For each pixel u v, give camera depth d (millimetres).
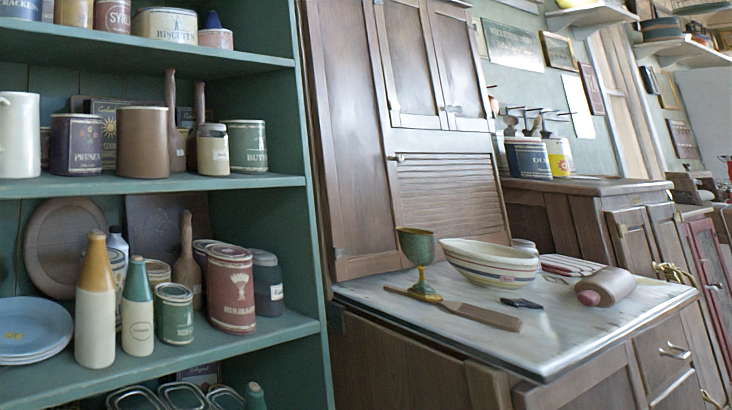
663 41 3315
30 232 906
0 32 693
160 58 890
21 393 574
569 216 1312
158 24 872
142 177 745
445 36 1398
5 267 904
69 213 962
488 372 664
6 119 725
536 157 1454
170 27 875
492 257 937
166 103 938
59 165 768
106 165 920
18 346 664
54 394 580
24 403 561
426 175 1210
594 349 706
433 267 1104
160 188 728
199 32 986
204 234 1100
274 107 995
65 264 909
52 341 670
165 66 995
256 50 1072
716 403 1208
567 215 1317
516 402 654
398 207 1078
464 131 1330
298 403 850
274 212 960
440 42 1374
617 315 827
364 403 837
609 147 2788
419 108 1234
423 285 877
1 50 853
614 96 3387
